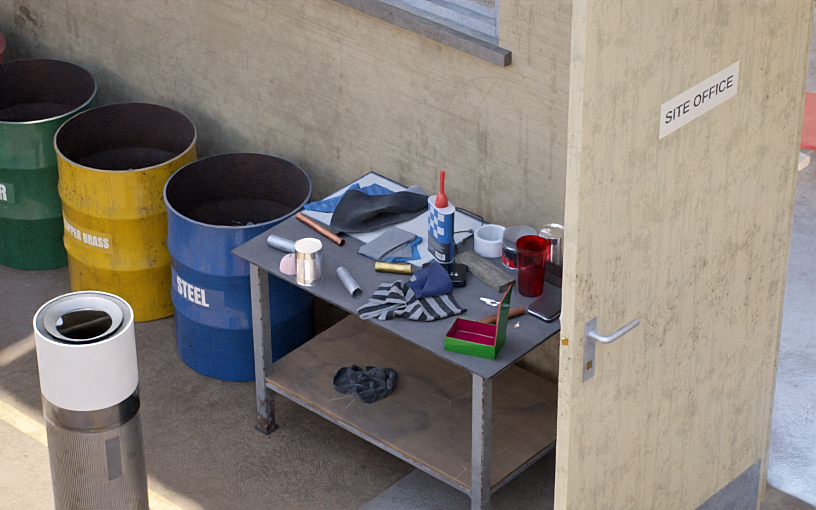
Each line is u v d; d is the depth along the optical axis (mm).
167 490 6344
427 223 6382
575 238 4987
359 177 6806
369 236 6323
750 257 5623
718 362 5703
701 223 5374
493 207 6453
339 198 6495
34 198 7183
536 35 6051
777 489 6335
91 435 5418
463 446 6181
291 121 6916
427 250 6251
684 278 5411
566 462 5327
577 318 5110
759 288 5721
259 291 6304
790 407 6668
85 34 7464
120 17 7292
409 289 6038
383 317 5961
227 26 6936
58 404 5377
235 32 6921
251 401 6707
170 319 7086
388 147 6657
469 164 6446
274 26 6782
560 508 5413
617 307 5226
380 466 6433
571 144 4875
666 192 5198
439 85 6394
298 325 6784
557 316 5959
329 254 6245
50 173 7151
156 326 7052
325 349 6586
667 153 5136
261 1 6775
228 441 6539
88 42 7471
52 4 7520
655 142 5079
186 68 7166
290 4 6690
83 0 7392
